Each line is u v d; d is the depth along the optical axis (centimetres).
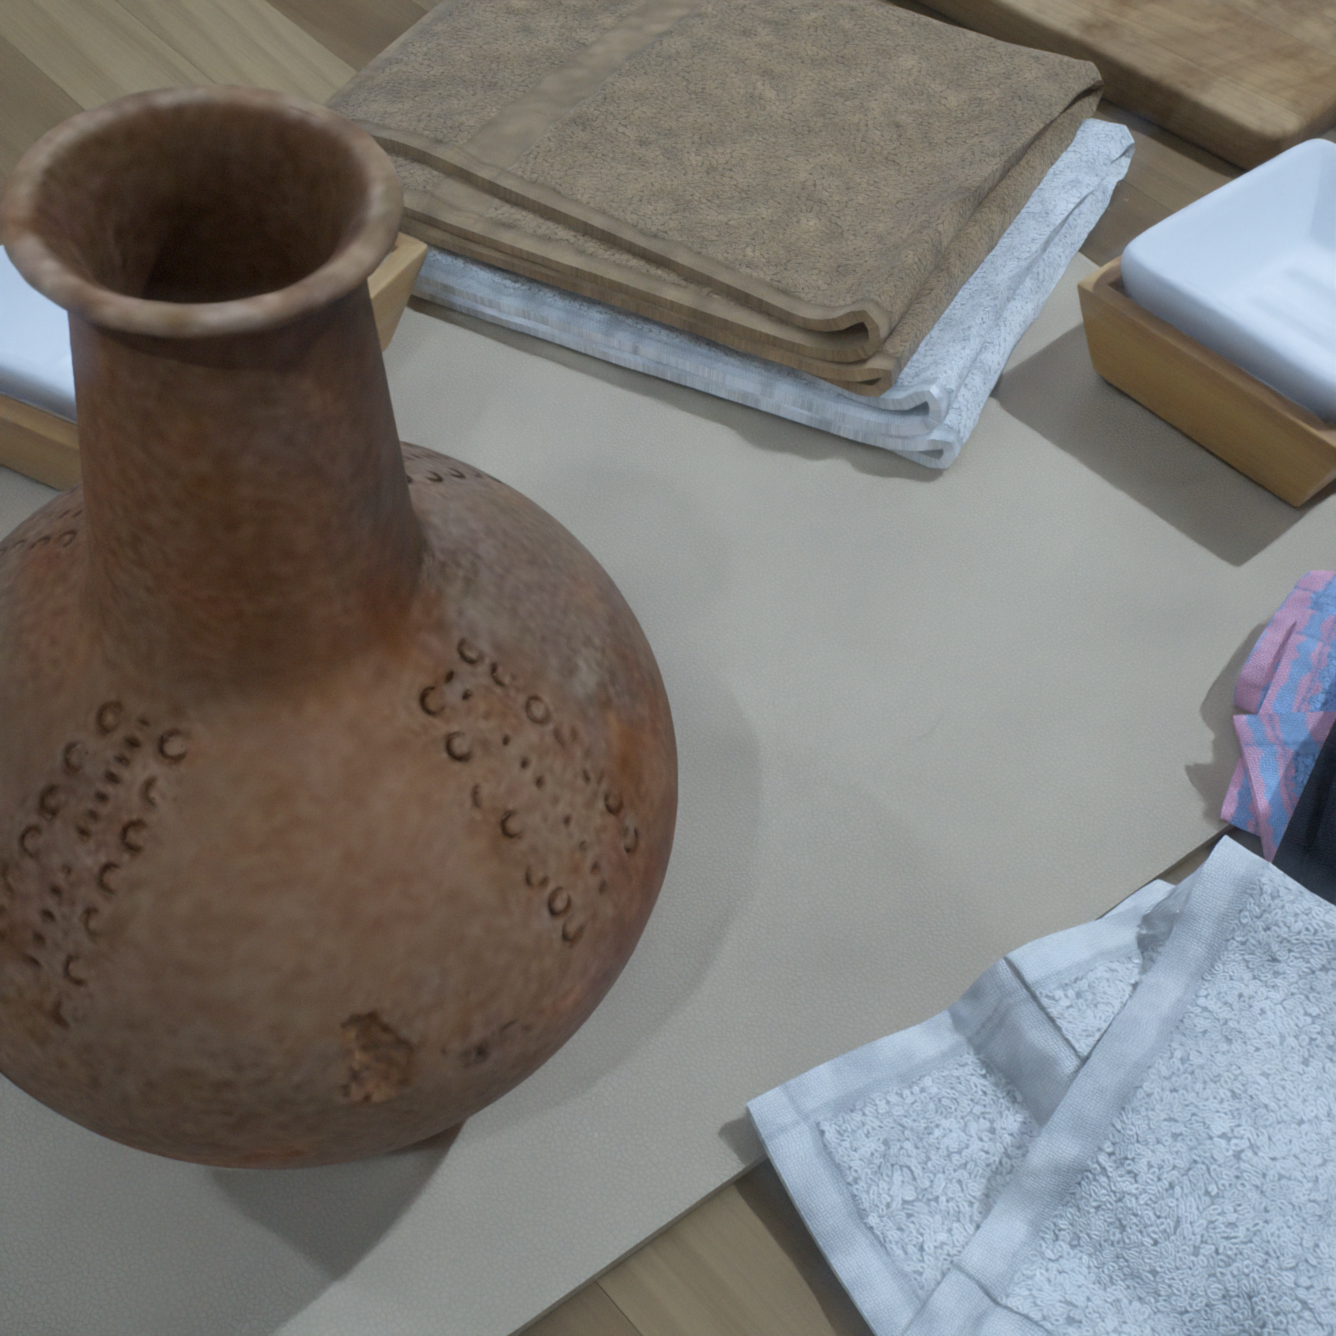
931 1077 42.1
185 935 31.4
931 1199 40.3
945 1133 41.2
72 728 31.9
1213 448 56.3
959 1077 42.1
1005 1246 39.1
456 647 33.3
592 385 57.0
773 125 60.9
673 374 56.6
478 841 32.6
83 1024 32.0
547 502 53.7
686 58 63.0
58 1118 40.6
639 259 56.6
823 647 50.9
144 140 28.5
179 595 30.0
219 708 31.3
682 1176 40.7
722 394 56.4
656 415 56.3
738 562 52.7
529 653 34.3
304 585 30.2
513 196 57.8
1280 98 67.5
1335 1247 37.9
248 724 31.4
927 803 47.7
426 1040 32.7
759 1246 40.3
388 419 30.4
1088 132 64.5
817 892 45.7
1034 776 48.5
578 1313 39.1
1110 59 68.7
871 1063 41.9
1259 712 48.4
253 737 31.4
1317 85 68.2
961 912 45.7
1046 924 45.6
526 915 33.2
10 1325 37.7
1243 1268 37.8
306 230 29.3
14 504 52.2
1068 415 57.7
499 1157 40.7
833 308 54.7
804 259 56.5
